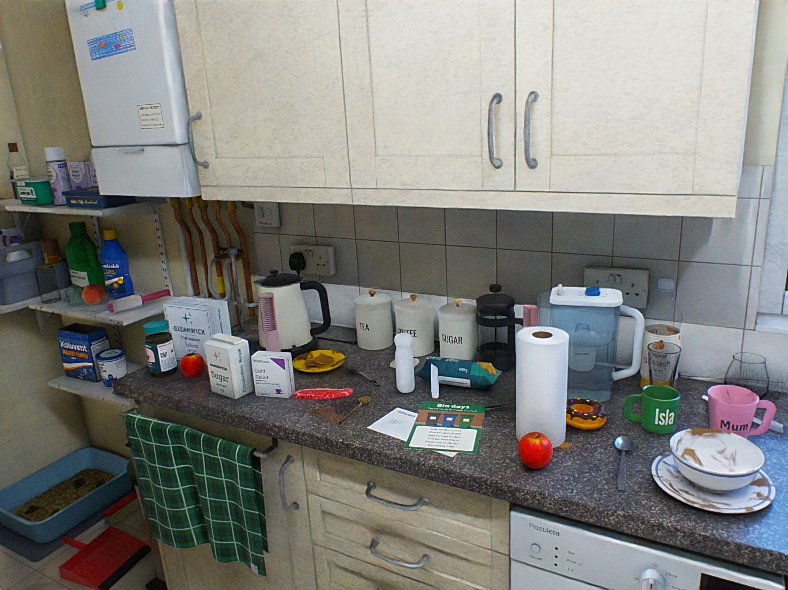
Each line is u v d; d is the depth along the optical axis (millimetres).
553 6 1131
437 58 1271
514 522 1152
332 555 1467
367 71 1349
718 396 1237
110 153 1871
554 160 1206
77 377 2475
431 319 1712
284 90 1480
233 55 1525
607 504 1054
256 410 1459
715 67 1031
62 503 2637
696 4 1025
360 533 1409
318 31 1380
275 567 1603
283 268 2048
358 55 1349
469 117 1274
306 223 1947
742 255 1369
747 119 1300
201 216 2077
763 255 1432
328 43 1376
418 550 1335
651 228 1448
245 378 1531
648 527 1013
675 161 1101
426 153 1344
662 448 1210
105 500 2629
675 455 1065
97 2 1703
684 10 1036
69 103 2361
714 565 990
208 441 1478
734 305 1406
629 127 1130
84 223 2388
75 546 2336
